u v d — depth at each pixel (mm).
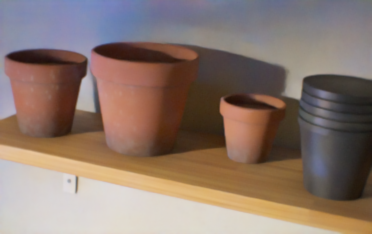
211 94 1062
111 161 929
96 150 966
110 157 944
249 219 1091
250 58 1025
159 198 1141
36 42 1152
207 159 962
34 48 1157
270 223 1079
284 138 1036
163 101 923
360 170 837
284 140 1037
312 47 987
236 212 1096
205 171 918
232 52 1033
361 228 802
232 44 1030
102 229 1197
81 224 1211
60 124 1002
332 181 841
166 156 963
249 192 859
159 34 1068
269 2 994
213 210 1110
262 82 1027
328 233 1048
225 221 1107
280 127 1034
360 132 810
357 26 957
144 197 1151
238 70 1036
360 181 848
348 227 807
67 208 1214
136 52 1029
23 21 1152
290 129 1030
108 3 1087
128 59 1029
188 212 1127
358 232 804
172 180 879
